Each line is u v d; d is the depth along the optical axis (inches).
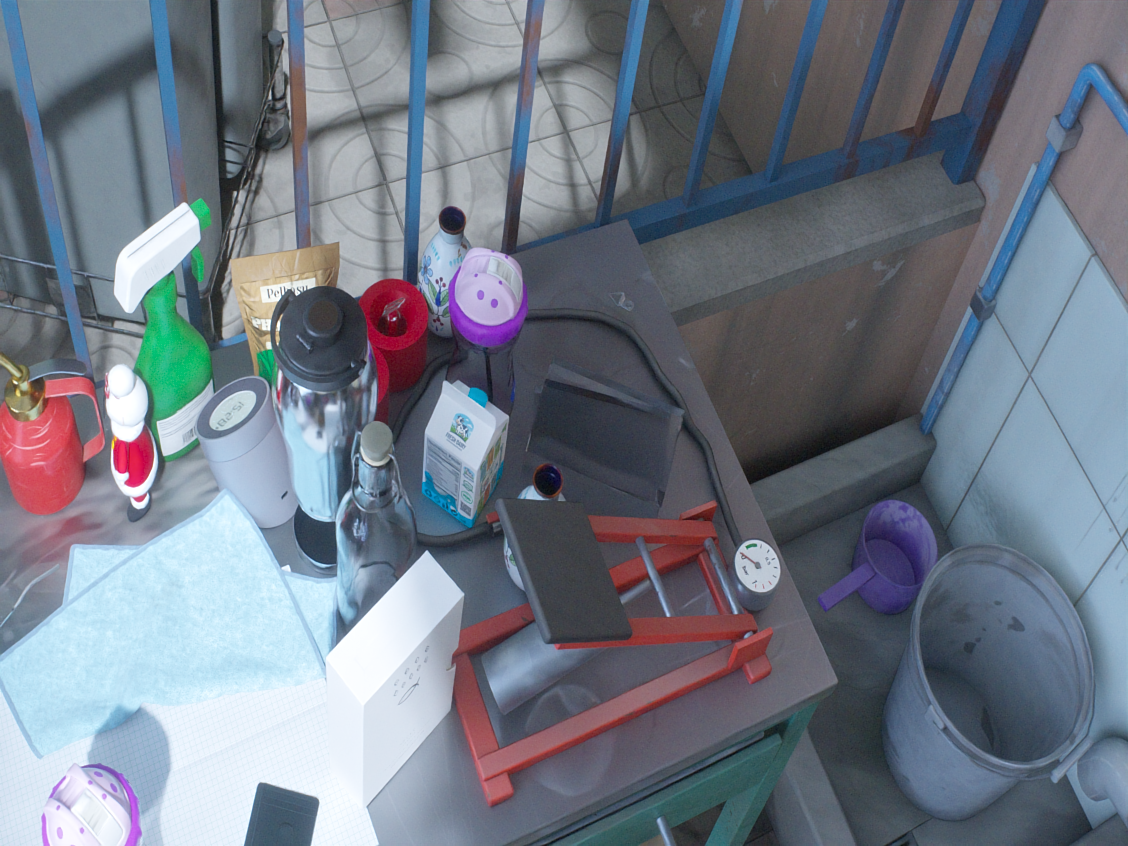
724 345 72.44
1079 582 73.19
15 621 43.62
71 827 33.36
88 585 44.52
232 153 86.24
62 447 44.22
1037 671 74.48
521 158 57.72
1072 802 76.67
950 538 85.00
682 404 51.92
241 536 46.45
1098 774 70.11
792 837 72.44
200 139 74.41
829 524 84.50
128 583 44.81
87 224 74.74
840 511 84.22
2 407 44.18
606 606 40.41
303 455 41.02
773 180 67.60
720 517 49.93
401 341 49.07
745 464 83.72
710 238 70.21
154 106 67.68
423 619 38.63
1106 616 71.41
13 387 42.80
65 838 33.43
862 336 79.28
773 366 76.65
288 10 46.83
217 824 41.20
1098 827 72.02
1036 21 67.51
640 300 54.76
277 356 38.62
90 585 44.54
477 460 45.58
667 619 42.77
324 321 38.90
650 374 52.89
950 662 79.40
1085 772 71.25
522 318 45.83
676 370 53.17
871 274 74.64
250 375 50.15
